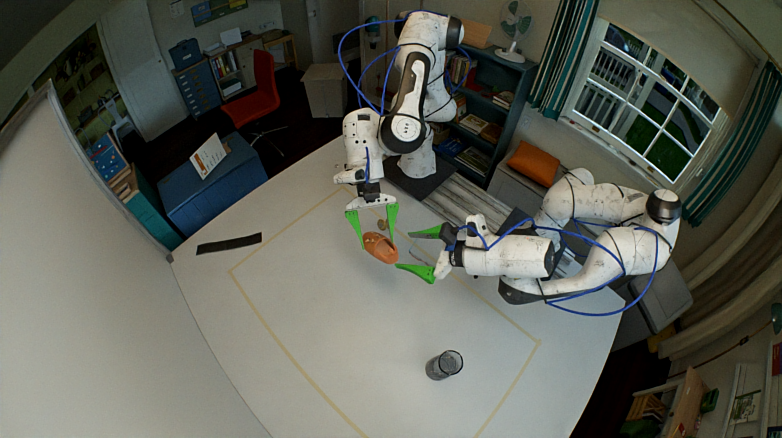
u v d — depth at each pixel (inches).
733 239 29.44
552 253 18.44
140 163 97.38
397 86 105.69
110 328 12.52
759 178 19.88
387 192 48.46
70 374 5.05
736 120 22.31
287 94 127.92
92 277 13.39
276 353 31.42
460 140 97.45
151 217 54.69
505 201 79.49
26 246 4.85
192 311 33.36
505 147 83.55
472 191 47.81
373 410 28.05
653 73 39.64
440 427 26.88
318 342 32.81
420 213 45.94
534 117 73.08
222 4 95.00
